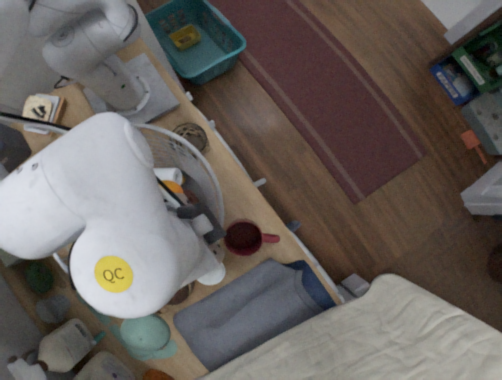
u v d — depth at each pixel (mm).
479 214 1603
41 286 702
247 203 721
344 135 1631
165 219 199
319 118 1633
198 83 1582
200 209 344
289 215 1619
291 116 1630
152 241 175
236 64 1647
